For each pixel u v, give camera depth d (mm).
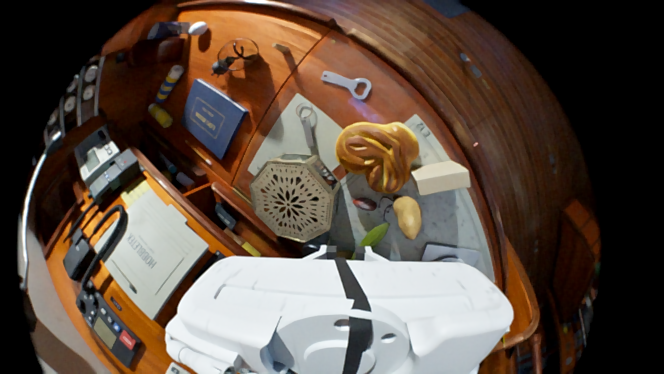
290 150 332
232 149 368
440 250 346
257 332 62
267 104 266
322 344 60
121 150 220
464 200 253
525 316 211
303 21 105
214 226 334
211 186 449
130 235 205
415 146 213
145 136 381
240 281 97
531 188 430
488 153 553
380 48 115
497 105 290
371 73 170
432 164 236
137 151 248
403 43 333
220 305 76
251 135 328
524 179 448
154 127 356
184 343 68
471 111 449
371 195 342
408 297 75
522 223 628
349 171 307
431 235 343
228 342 63
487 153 558
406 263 102
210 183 477
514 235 731
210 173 447
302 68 194
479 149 179
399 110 203
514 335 218
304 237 404
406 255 411
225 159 396
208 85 237
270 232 509
